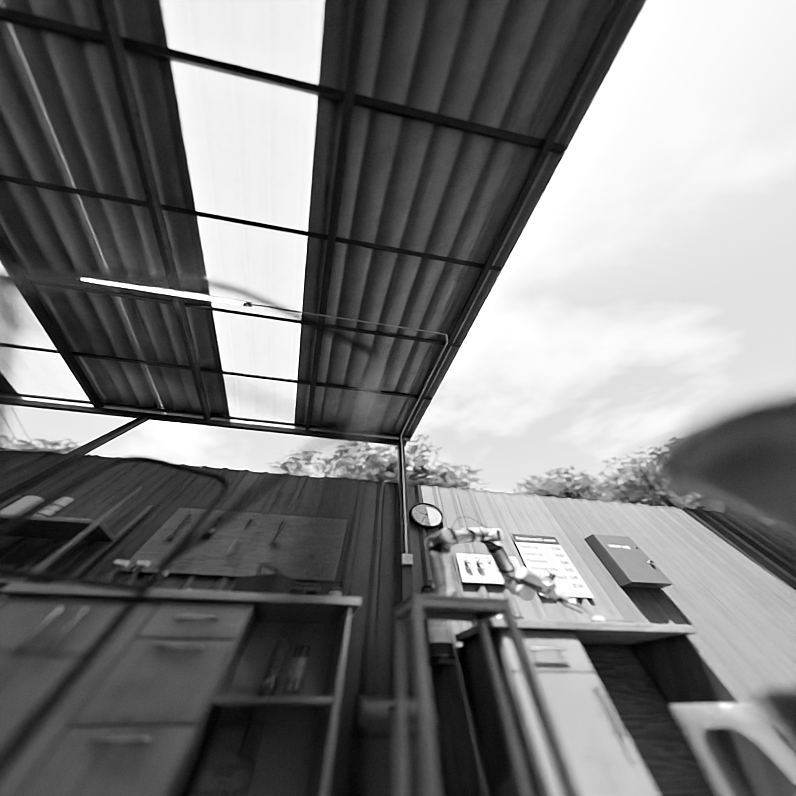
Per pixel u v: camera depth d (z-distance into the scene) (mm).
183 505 2204
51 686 939
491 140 1695
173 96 1558
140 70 1493
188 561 1781
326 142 1688
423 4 1358
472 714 1350
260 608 1336
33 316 275
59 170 1799
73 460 2408
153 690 967
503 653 1272
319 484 2655
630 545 2389
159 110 1596
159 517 2073
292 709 128
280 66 1482
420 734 835
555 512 2824
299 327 2548
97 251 2110
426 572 1983
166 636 1107
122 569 1677
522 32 1403
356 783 953
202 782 955
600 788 939
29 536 1751
